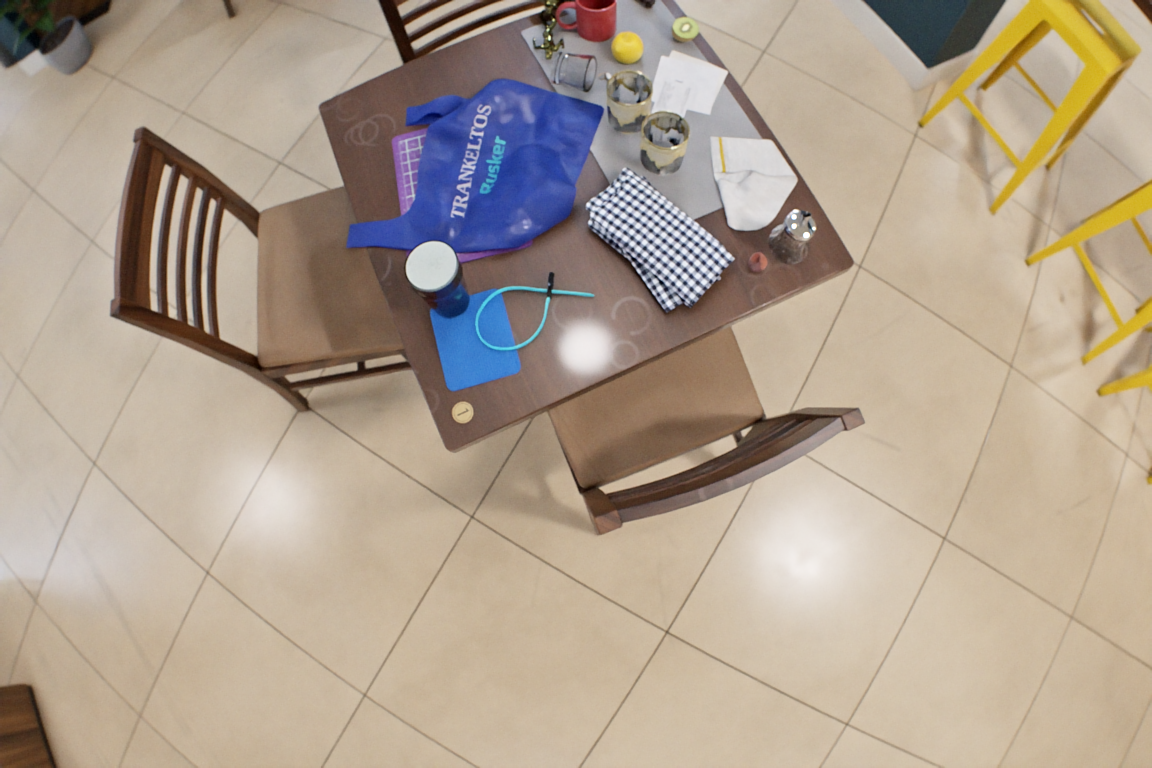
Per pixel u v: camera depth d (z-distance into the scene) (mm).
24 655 1692
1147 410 1838
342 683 1708
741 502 1812
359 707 1692
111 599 1750
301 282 1476
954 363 1886
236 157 2083
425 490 1827
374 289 1468
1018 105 2110
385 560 1786
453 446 1096
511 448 1850
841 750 1644
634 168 1198
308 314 1458
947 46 1883
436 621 1749
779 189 1186
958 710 1653
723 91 1237
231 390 1897
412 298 1153
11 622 1718
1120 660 1650
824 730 1660
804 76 2117
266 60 2182
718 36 2156
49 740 1623
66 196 2089
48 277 2010
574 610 1753
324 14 2224
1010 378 1873
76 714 1654
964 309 1924
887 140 2059
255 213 1515
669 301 1124
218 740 1658
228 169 2073
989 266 1956
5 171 2146
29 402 1900
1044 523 1769
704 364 1420
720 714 1681
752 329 1915
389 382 1895
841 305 1931
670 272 1112
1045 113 2106
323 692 1701
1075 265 1959
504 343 1131
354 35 2190
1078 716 1617
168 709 1675
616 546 1789
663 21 1280
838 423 948
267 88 2148
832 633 1723
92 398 1900
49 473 1842
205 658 1716
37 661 1690
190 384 1904
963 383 1872
